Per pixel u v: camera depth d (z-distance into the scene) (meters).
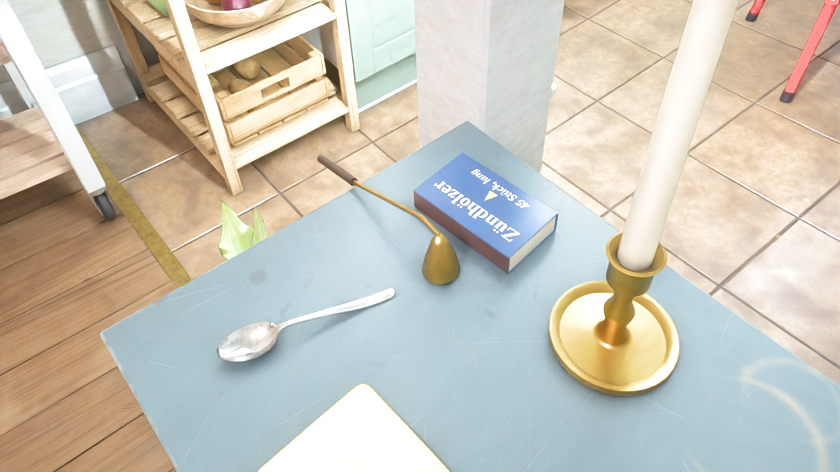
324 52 2.004
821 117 1.999
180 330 0.503
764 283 1.607
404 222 0.572
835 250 1.669
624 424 0.444
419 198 0.569
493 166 0.616
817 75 2.131
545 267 0.534
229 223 1.316
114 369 1.496
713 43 0.309
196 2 1.738
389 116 2.075
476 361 0.478
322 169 1.921
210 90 1.631
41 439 1.396
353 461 0.429
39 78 1.478
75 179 1.908
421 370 0.474
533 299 0.513
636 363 0.468
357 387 0.463
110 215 1.752
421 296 0.518
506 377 0.469
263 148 1.842
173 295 0.525
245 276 0.536
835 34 2.271
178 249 1.728
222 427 0.450
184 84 1.926
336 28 1.791
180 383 0.474
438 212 0.558
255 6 1.625
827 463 0.427
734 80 2.135
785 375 0.467
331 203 0.589
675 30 2.335
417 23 0.731
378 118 2.069
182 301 0.521
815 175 1.842
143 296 1.630
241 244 1.336
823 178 1.834
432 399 0.459
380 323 0.502
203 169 1.928
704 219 1.748
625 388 0.451
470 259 0.542
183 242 1.742
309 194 1.850
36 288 1.654
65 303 1.621
